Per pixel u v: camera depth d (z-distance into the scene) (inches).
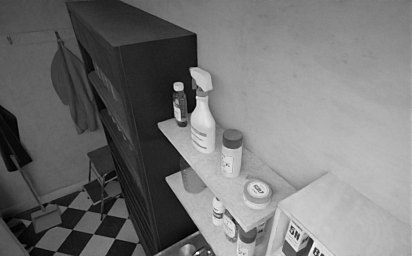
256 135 31.80
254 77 28.65
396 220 19.22
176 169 47.53
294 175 28.07
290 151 27.41
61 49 85.16
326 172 24.06
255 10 25.32
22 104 88.86
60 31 83.94
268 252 24.46
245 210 25.89
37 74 86.94
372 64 17.56
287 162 28.39
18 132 92.40
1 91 83.78
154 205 49.07
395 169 18.45
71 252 93.04
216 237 36.31
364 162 20.38
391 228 18.65
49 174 106.65
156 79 36.26
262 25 25.15
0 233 73.64
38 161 101.52
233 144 26.70
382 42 16.61
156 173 45.22
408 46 15.47
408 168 17.67
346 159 21.73
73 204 110.88
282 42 23.68
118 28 38.42
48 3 79.35
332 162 23.09
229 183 28.95
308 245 24.98
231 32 29.63
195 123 31.62
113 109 52.10
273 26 24.00
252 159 32.41
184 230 58.94
